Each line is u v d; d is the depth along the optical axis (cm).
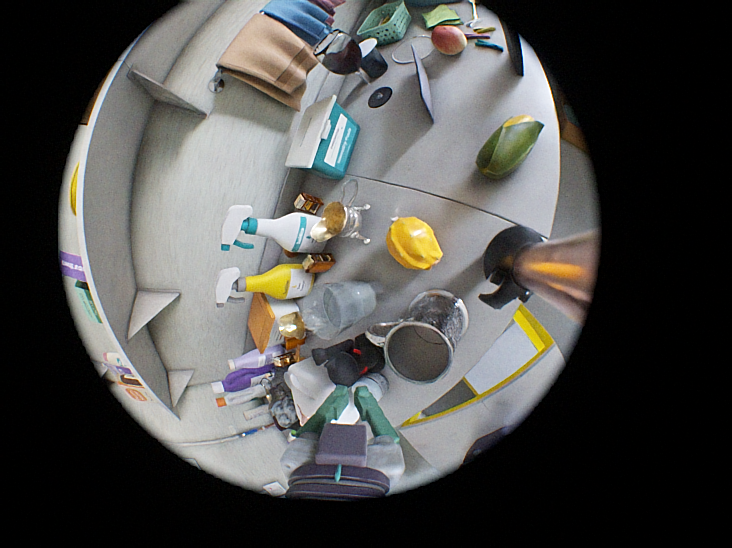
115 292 16.6
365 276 33.1
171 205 32.9
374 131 35.7
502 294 7.4
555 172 9.6
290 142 47.8
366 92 38.9
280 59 26.2
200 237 41.1
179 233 36.6
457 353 17.9
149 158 25.0
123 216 21.4
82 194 6.3
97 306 9.4
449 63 21.1
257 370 50.9
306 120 36.1
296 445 6.0
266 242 55.1
